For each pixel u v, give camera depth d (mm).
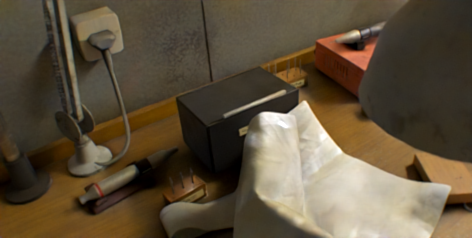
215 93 560
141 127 669
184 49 690
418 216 454
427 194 465
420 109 221
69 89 512
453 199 459
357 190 497
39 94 581
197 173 562
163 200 521
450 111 210
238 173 555
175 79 708
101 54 566
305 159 538
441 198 451
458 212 457
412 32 225
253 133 437
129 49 633
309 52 813
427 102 217
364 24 928
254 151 423
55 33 470
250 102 532
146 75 672
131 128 659
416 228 438
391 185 501
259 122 442
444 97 210
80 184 559
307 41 848
